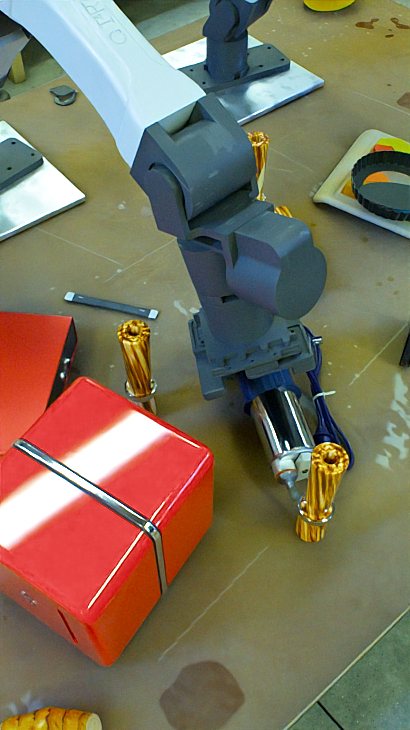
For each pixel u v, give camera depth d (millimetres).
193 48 1156
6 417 680
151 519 513
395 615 612
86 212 930
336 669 585
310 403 745
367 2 1274
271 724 560
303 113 1063
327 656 592
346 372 770
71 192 938
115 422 560
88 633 501
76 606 477
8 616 612
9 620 610
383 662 1352
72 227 912
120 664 588
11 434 669
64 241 896
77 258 878
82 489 527
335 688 1325
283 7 1261
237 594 623
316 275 531
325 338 799
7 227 896
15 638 601
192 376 767
